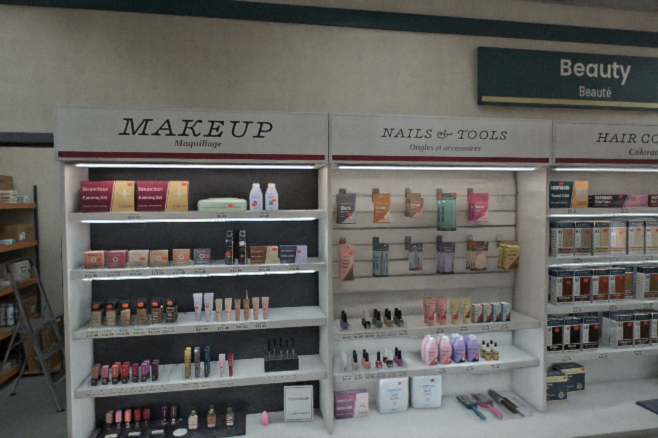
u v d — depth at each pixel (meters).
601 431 1.840
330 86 2.030
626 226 2.121
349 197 1.923
